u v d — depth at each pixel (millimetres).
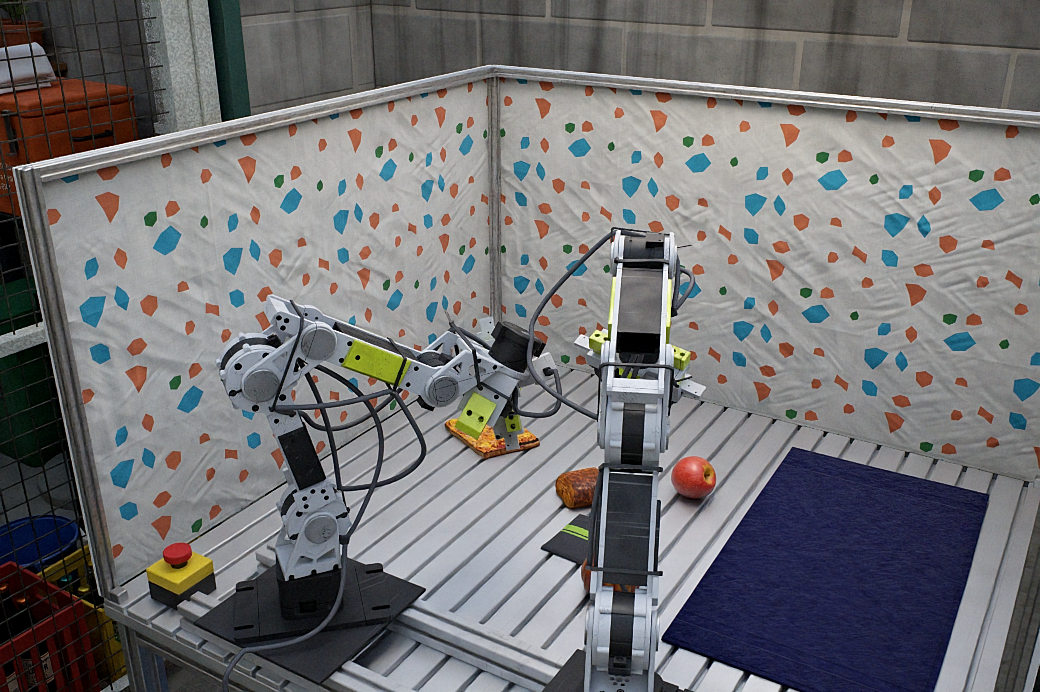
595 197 2080
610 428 1152
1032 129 1620
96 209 1358
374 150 1832
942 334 1806
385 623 1379
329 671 1291
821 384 1961
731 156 1898
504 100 2115
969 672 1376
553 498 1761
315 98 2522
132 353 1460
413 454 1903
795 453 1901
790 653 1387
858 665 1365
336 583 1365
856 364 1910
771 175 1870
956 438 1858
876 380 1900
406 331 2037
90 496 1425
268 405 1243
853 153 1779
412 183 1950
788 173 1852
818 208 1845
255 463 1734
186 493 1609
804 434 1979
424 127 1946
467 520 1696
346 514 1345
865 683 1333
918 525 1678
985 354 1779
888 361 1875
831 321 1906
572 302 2200
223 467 1669
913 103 1683
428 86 1905
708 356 2070
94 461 1418
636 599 1128
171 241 1478
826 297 1895
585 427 2016
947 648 1403
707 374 2086
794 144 1828
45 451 3604
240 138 1551
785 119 1821
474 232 2177
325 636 1354
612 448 1155
